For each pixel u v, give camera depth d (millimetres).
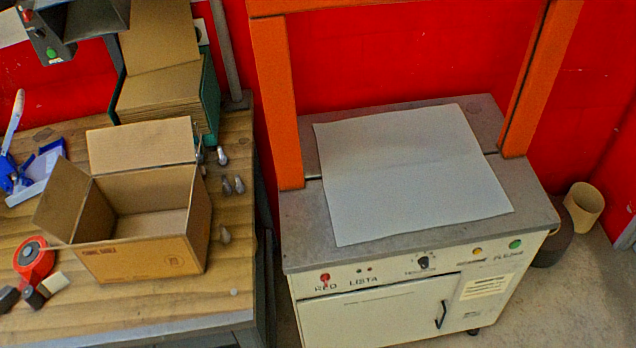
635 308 1878
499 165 1296
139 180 1011
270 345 1609
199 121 1173
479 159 1311
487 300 1523
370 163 1296
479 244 1209
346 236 1139
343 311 1342
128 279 976
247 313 939
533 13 1404
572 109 1799
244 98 1382
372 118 1423
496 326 1843
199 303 955
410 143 1355
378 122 1410
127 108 1087
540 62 1046
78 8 774
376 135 1378
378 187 1244
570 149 2008
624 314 1861
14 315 926
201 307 949
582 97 1752
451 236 1137
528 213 1184
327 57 1405
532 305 1901
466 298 1473
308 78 1453
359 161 1307
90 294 965
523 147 1285
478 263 1295
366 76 1491
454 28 1406
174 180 1028
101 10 776
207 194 1078
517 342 1797
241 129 1308
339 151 1335
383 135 1373
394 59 1459
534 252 1314
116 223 1085
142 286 980
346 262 1110
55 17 725
